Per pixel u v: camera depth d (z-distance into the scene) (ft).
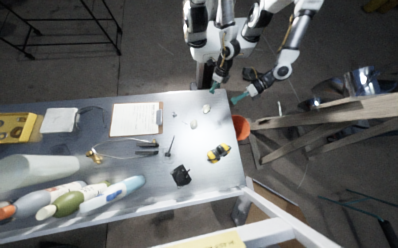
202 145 2.242
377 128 3.043
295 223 0.948
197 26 1.713
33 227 1.638
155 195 1.929
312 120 2.327
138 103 2.351
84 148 2.034
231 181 2.103
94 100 2.300
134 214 1.644
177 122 2.329
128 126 2.199
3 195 1.746
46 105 2.186
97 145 2.068
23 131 1.928
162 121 2.295
